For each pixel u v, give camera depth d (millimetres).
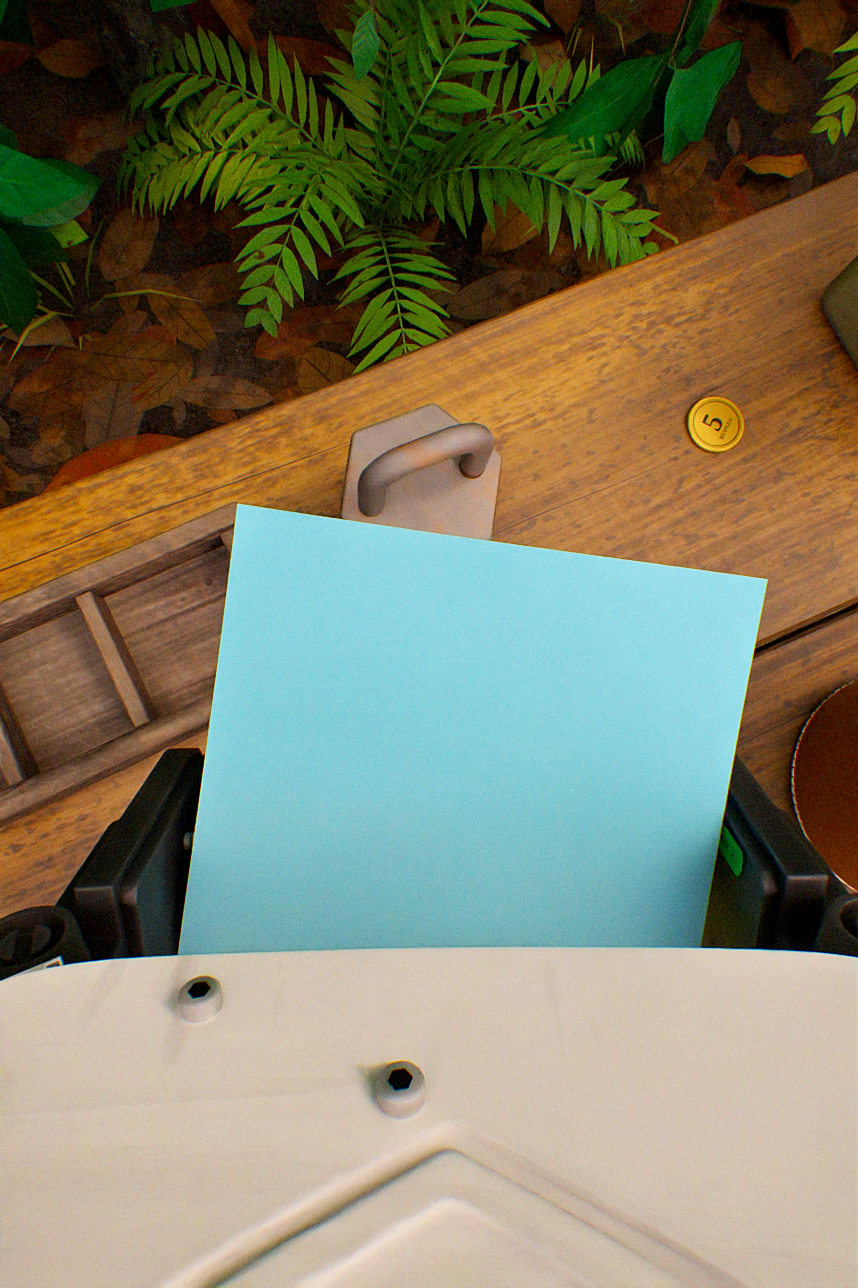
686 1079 59
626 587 111
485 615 112
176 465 310
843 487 325
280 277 824
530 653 112
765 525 321
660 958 70
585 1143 54
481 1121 56
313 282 1156
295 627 114
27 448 1101
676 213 1204
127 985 70
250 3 1211
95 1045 64
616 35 1238
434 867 115
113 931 104
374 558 112
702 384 327
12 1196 54
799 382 330
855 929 95
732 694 111
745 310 333
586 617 111
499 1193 51
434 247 1177
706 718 112
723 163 1223
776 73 1244
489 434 242
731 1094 58
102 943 104
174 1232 50
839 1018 64
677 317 331
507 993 67
